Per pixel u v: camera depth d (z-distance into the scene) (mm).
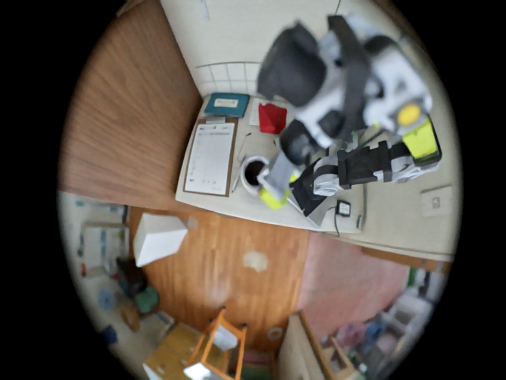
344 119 84
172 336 650
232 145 461
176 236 1028
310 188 374
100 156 103
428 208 101
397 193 251
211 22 195
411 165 81
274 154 418
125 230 1072
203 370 298
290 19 182
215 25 208
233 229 1225
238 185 438
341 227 409
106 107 89
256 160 251
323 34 192
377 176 165
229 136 467
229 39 264
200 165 446
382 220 317
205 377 273
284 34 51
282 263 1163
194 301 1052
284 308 1060
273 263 1164
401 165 105
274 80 72
